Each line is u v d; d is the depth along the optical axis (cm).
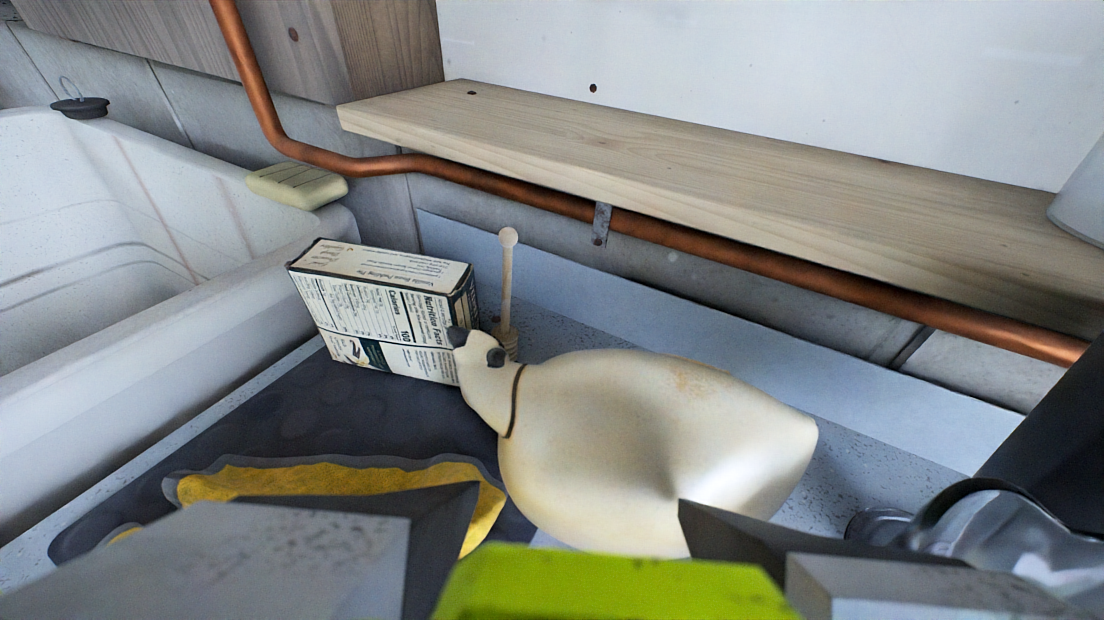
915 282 17.6
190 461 22.5
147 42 37.5
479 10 34.7
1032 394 22.4
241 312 27.2
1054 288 15.6
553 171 23.2
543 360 30.8
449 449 24.1
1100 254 18.0
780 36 26.3
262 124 32.6
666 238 25.6
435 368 26.5
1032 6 20.9
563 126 28.2
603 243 27.9
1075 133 22.7
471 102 31.7
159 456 23.1
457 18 36.1
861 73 25.5
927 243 17.8
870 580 5.9
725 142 27.7
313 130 39.3
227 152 49.7
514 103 32.4
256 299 27.8
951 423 24.1
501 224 34.4
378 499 8.2
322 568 5.2
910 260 17.3
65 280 57.6
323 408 25.8
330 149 39.8
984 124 24.2
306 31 27.6
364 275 22.7
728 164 24.2
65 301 58.2
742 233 20.0
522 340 32.4
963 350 22.8
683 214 20.9
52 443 22.0
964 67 23.3
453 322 23.2
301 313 33.2
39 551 19.1
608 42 31.4
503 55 36.0
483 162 25.3
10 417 19.1
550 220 31.7
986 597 5.7
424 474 22.2
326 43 28.2
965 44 22.7
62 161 53.8
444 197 35.9
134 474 22.2
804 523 22.5
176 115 51.1
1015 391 22.7
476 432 25.1
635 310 30.8
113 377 22.2
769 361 27.7
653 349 32.2
